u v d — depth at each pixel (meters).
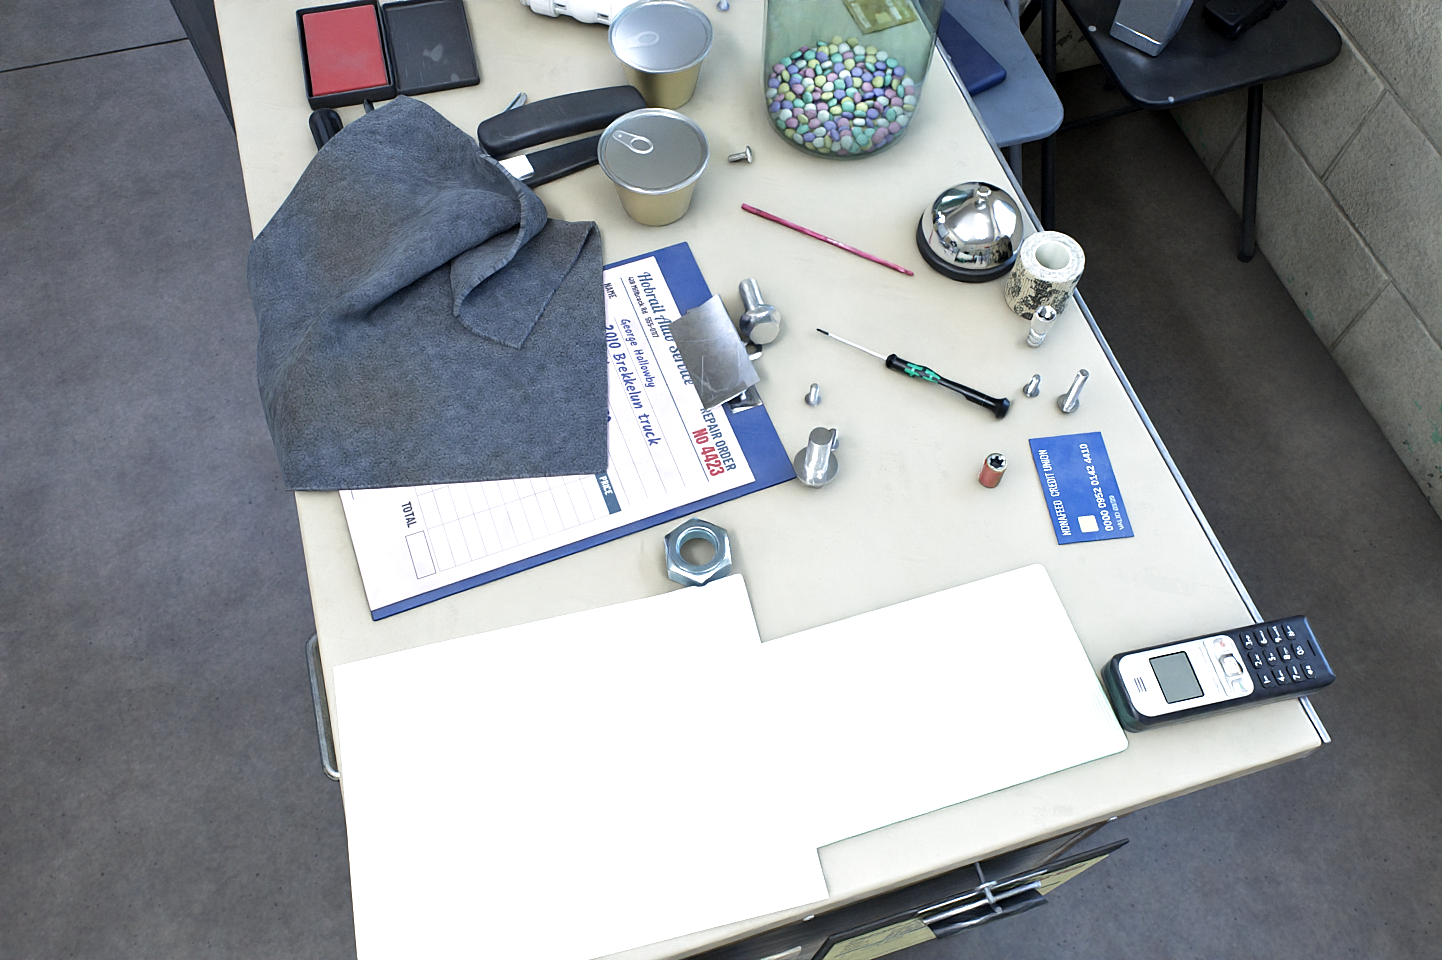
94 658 1.736
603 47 1.052
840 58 1.026
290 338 0.894
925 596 0.803
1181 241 2.129
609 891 0.713
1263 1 1.692
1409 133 1.732
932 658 0.783
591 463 0.843
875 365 0.897
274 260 0.924
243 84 1.024
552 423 0.858
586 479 0.842
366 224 0.927
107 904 1.578
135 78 2.282
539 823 0.732
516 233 0.928
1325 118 1.884
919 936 1.032
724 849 0.722
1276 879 1.611
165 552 1.817
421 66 1.034
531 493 0.836
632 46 0.972
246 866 1.601
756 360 0.897
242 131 0.999
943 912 0.839
